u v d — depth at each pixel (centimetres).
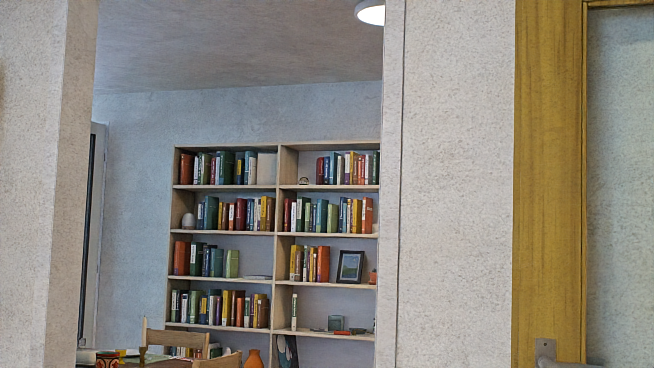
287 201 495.5
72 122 234.3
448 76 189.5
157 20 396.6
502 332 178.7
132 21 399.9
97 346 570.4
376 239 499.8
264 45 436.9
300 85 532.9
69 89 233.0
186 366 343.8
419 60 192.5
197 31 413.9
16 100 237.3
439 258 185.7
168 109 569.2
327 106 524.1
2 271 232.6
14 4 241.5
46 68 234.4
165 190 563.1
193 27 406.7
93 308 571.3
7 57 240.4
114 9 381.0
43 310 224.3
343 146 495.0
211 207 520.8
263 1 360.9
